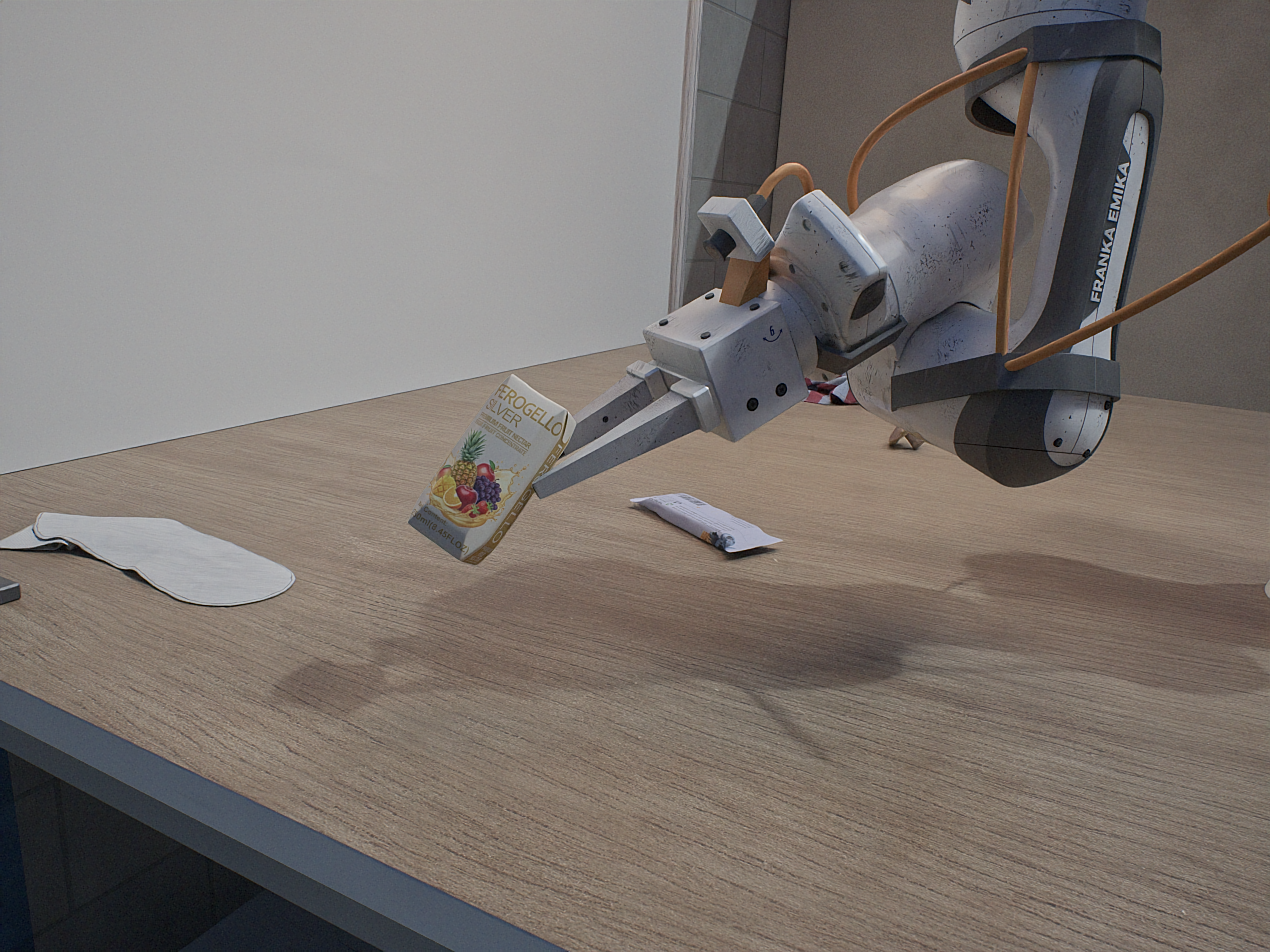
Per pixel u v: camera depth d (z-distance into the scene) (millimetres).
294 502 880
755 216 541
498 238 1523
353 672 577
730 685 587
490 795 466
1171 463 1226
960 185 592
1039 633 688
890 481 1066
